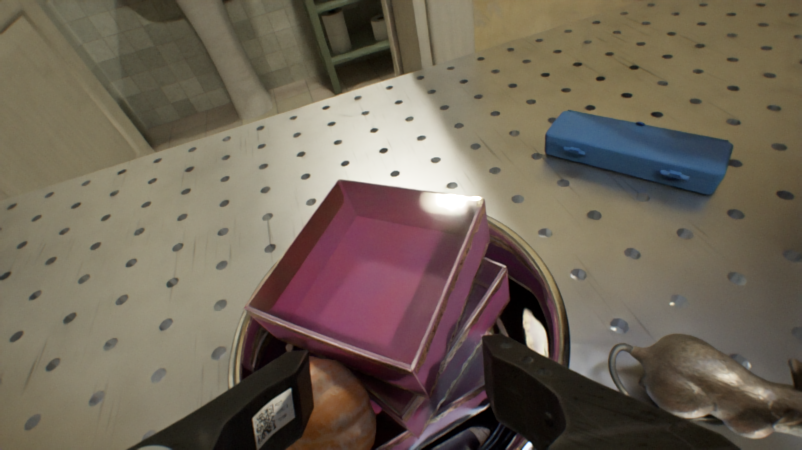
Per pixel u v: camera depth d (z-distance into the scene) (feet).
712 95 1.477
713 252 1.029
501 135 1.525
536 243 1.144
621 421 0.322
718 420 0.776
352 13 7.331
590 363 0.890
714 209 1.122
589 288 1.018
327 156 1.624
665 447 0.287
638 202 1.185
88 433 0.975
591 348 0.912
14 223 1.671
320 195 1.459
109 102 5.029
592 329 0.943
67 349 1.164
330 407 0.566
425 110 1.742
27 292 1.363
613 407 0.342
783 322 0.881
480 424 0.839
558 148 1.347
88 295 1.304
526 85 1.744
